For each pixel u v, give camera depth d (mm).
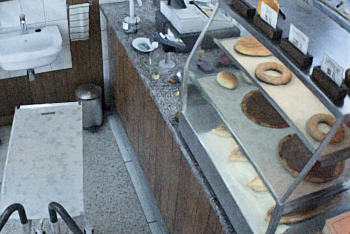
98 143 3408
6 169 1895
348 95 1037
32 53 2915
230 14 1537
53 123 2145
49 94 3605
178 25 2505
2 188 1786
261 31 1367
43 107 2263
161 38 2305
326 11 3091
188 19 2458
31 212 1680
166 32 2668
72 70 3521
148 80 2323
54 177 1835
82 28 3241
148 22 2920
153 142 2541
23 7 3138
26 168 1892
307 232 1075
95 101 3406
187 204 2066
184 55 2519
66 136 2055
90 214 2821
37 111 2237
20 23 3112
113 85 3497
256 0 1591
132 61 2534
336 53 1227
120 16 3030
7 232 2733
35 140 2047
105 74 3597
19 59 2922
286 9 1515
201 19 2470
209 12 2595
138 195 2927
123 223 2736
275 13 1295
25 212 1585
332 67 1045
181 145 1890
